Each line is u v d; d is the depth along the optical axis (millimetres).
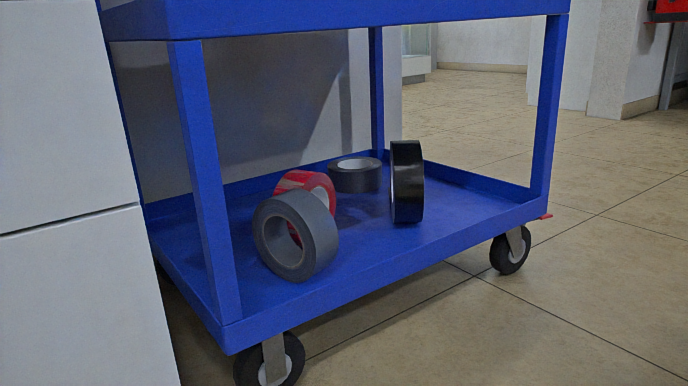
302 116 1127
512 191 887
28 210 351
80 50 343
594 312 770
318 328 771
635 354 672
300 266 632
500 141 1833
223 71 987
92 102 356
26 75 328
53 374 392
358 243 761
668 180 1324
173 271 659
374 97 1125
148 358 438
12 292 359
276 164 1120
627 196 1230
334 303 592
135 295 415
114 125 369
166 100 936
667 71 2150
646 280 851
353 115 1214
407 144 774
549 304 798
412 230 796
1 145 331
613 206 1174
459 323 762
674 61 2119
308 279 662
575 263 921
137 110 910
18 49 322
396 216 773
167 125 950
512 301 812
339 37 1128
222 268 487
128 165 383
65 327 388
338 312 811
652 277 859
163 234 840
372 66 1103
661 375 632
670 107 2245
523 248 887
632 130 1875
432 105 2675
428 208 884
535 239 1028
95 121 361
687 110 2161
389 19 525
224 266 488
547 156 790
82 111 354
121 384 430
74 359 399
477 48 4121
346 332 757
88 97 354
